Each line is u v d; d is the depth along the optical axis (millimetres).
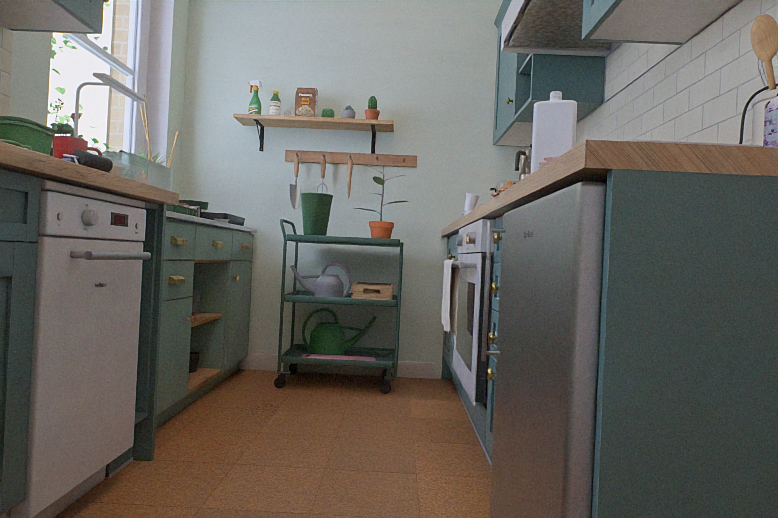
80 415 1300
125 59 2967
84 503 1429
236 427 2099
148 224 1714
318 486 1601
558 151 1139
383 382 2733
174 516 1382
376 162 3127
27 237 1098
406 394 2731
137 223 1523
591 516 761
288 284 3148
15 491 1098
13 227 1057
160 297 1738
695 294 737
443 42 3144
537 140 1153
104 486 1534
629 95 1970
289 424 2166
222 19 3162
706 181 738
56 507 1354
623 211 739
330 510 1455
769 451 735
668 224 738
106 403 1416
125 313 1494
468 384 1735
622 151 739
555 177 876
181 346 2109
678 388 737
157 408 1918
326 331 2874
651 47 1812
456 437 2104
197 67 3163
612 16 1447
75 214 1235
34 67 1879
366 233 3144
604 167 740
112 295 1420
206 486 1566
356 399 2591
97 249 1339
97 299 1350
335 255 3146
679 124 1604
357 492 1573
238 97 3158
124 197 1463
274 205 3152
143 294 1713
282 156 3153
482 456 1912
